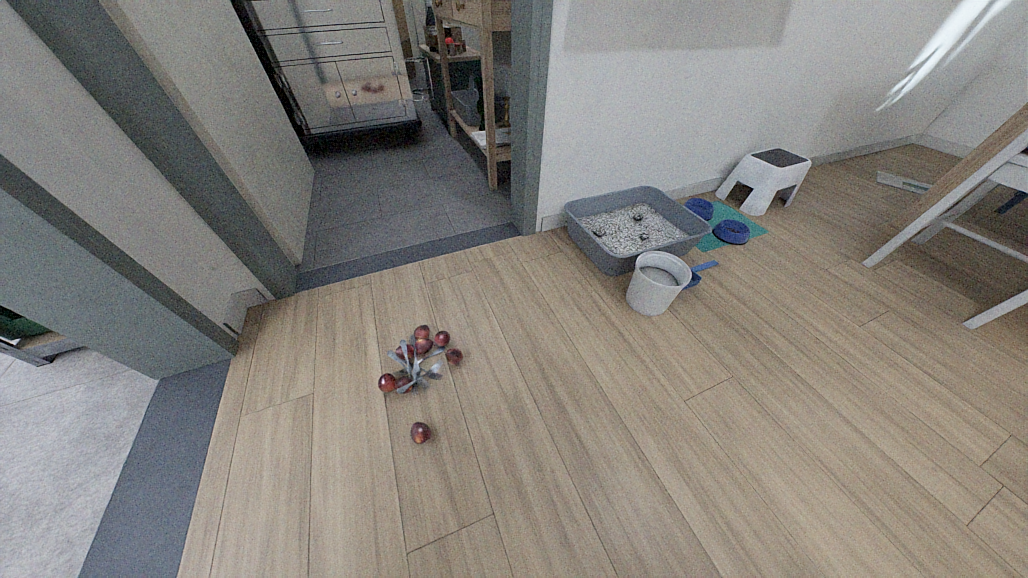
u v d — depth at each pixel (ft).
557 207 4.056
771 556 1.827
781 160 4.291
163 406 2.507
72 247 1.742
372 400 2.566
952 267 3.726
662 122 3.685
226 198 2.608
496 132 5.183
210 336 2.608
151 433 2.349
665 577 1.774
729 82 3.618
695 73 3.354
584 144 3.498
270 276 3.130
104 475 2.133
